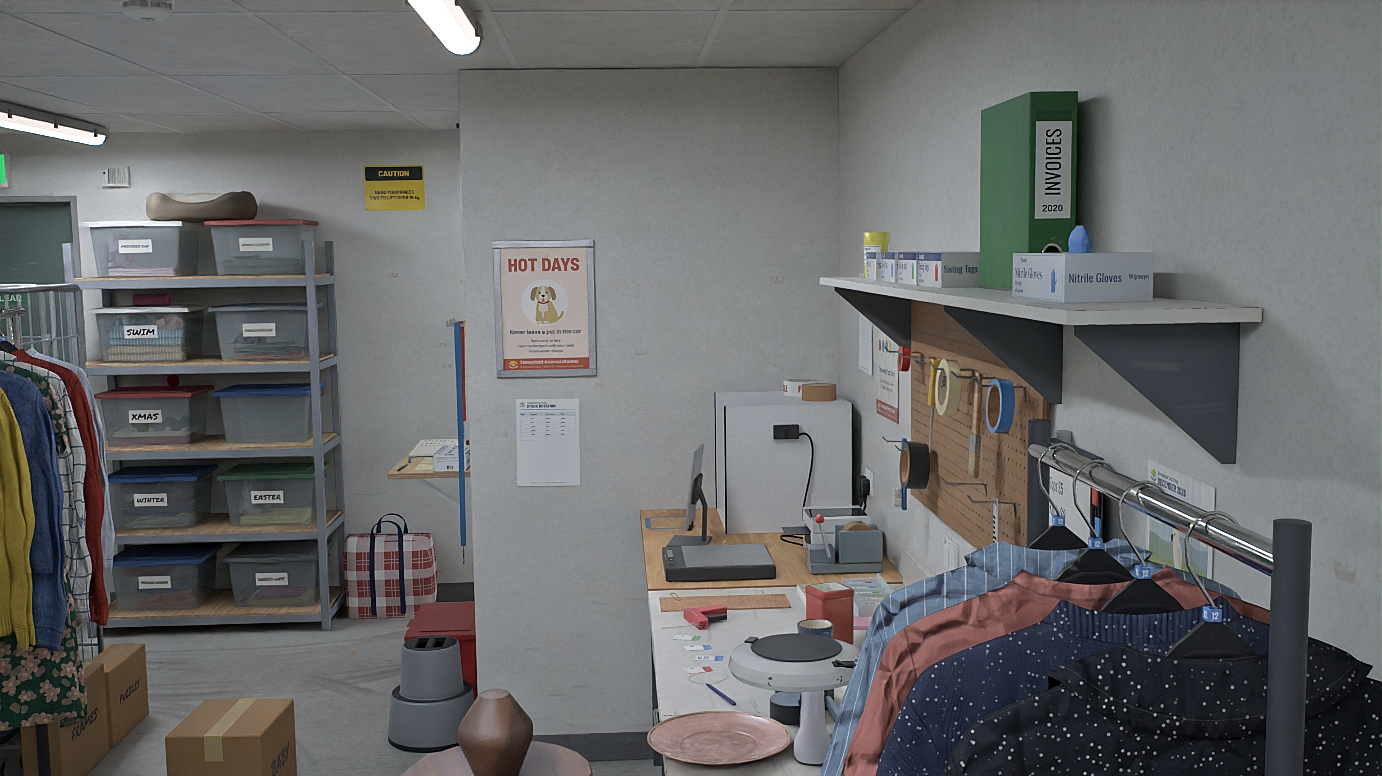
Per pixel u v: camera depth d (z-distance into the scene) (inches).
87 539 141.37
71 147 257.18
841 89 175.54
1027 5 96.75
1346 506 55.64
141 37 146.01
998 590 52.00
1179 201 71.45
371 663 230.84
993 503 99.64
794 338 180.95
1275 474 61.60
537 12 133.45
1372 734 42.19
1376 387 53.27
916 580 133.34
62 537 131.78
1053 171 83.49
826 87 177.60
